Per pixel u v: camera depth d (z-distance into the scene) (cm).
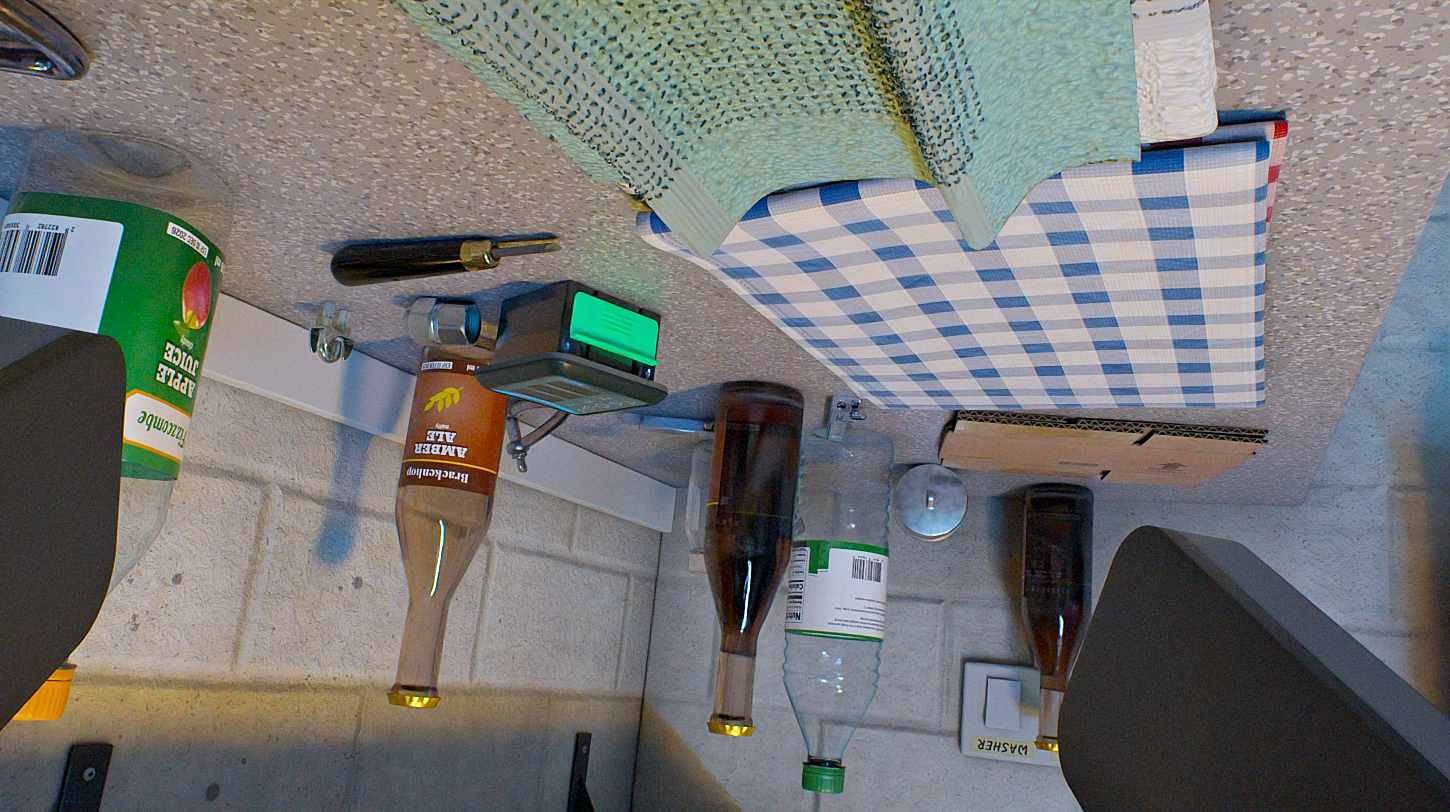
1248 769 6.5
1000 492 105.1
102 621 60.2
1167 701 7.4
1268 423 71.5
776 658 112.8
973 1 25.1
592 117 28.9
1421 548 93.5
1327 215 41.8
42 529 6.5
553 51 27.0
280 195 50.2
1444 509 93.6
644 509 115.1
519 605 96.8
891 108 31.1
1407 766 5.4
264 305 67.8
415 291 62.1
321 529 75.2
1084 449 79.8
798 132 33.3
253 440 69.9
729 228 36.5
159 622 63.5
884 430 84.4
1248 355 55.1
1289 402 66.4
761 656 113.5
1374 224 42.2
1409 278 99.4
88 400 6.8
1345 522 96.2
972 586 107.1
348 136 43.5
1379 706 5.9
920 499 94.0
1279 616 6.8
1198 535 8.0
